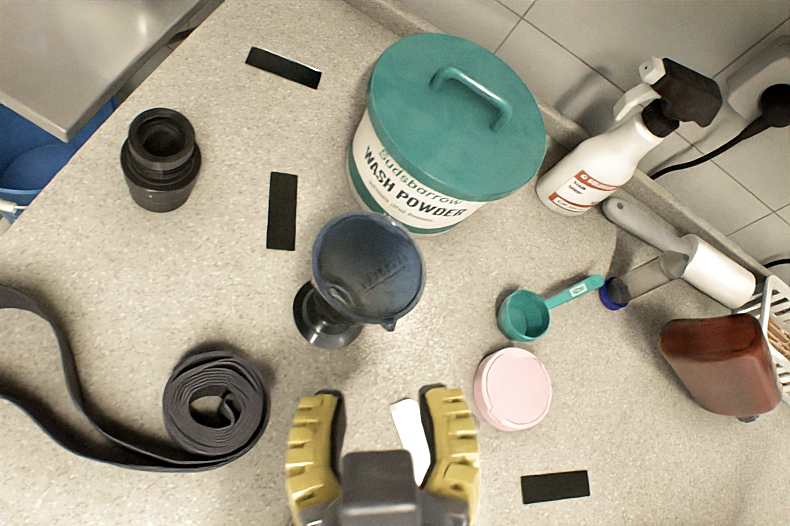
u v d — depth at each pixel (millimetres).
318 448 233
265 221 507
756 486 622
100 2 518
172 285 455
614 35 593
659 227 652
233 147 519
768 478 634
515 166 476
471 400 522
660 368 625
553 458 533
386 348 509
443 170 445
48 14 492
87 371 407
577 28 605
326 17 618
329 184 545
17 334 396
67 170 452
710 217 741
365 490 164
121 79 506
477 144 469
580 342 593
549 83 679
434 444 236
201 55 540
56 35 488
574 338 592
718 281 655
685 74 457
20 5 484
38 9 490
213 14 563
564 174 595
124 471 394
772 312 718
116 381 413
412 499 161
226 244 485
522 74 684
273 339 473
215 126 520
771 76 518
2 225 1185
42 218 431
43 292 414
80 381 403
